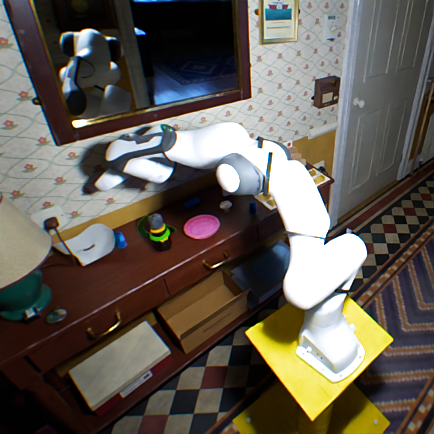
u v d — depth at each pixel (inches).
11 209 29.53
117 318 39.54
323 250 31.72
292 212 30.67
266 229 56.64
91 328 36.98
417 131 123.15
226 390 58.69
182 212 51.28
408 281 87.57
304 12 58.24
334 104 76.58
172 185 51.70
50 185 37.80
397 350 71.14
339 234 85.91
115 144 33.93
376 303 80.23
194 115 49.80
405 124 112.55
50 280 37.60
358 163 97.71
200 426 53.21
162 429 51.65
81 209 41.86
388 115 99.62
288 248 77.45
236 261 72.19
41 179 36.77
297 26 57.67
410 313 79.51
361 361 38.89
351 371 37.60
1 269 28.16
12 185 34.60
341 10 65.32
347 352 37.23
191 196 54.65
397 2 79.30
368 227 102.64
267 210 55.28
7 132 32.47
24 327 32.58
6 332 31.71
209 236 47.67
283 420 55.95
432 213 113.93
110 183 37.88
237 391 58.93
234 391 58.83
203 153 32.24
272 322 41.19
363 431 56.76
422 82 106.80
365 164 101.48
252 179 29.63
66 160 38.21
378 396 62.59
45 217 38.45
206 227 49.27
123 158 33.39
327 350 36.45
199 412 54.89
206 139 31.85
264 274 69.99
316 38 63.26
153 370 51.10
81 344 36.76
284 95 63.01
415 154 124.71
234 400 57.60
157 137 32.90
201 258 47.18
